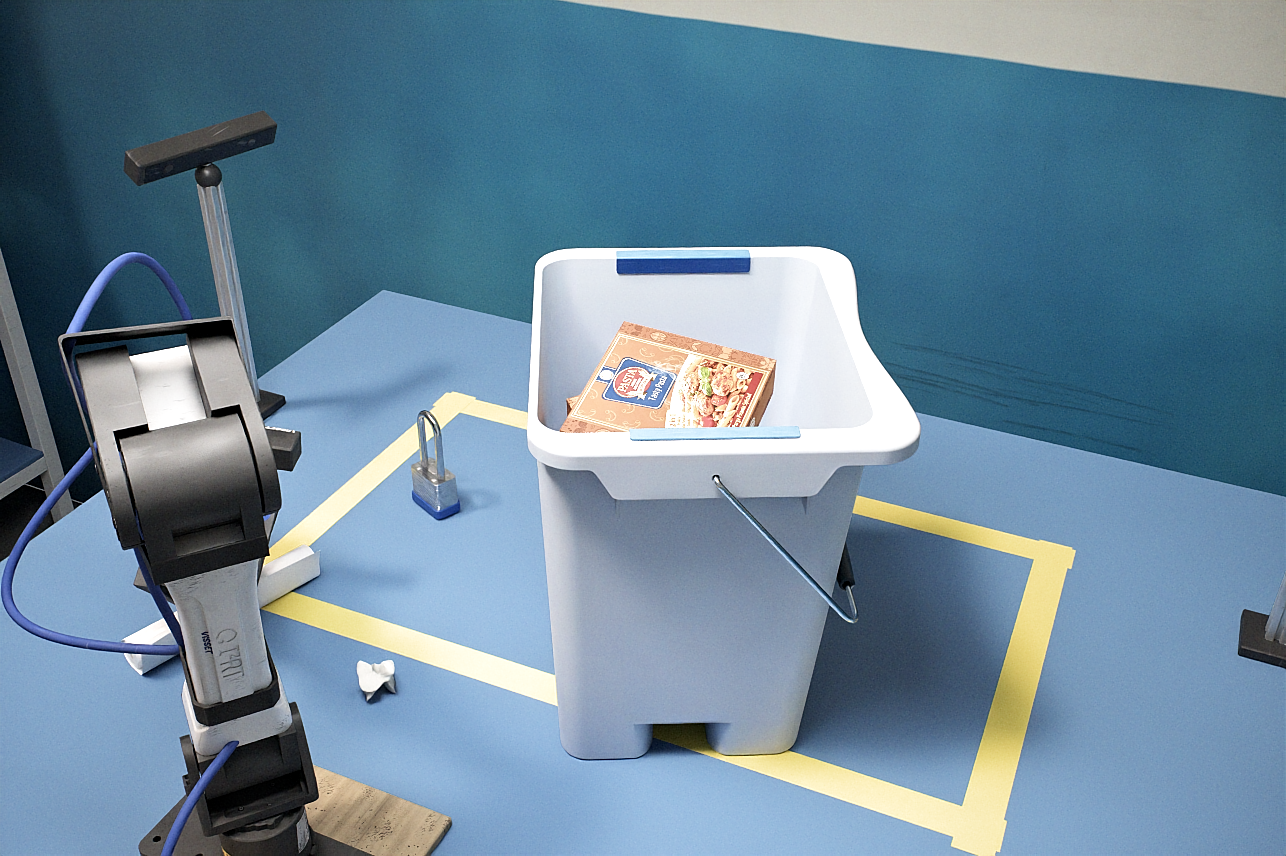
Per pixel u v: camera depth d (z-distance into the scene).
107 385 0.749
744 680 1.034
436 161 1.925
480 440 1.492
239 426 0.746
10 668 1.166
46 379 2.602
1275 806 1.053
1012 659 1.193
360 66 1.899
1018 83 1.513
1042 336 1.655
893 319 1.733
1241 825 1.035
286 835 0.925
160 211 2.226
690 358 1.000
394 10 1.827
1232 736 1.117
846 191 1.671
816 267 1.119
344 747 1.090
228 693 0.847
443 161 1.920
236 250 2.195
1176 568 1.311
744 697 1.046
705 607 0.985
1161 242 1.534
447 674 1.166
